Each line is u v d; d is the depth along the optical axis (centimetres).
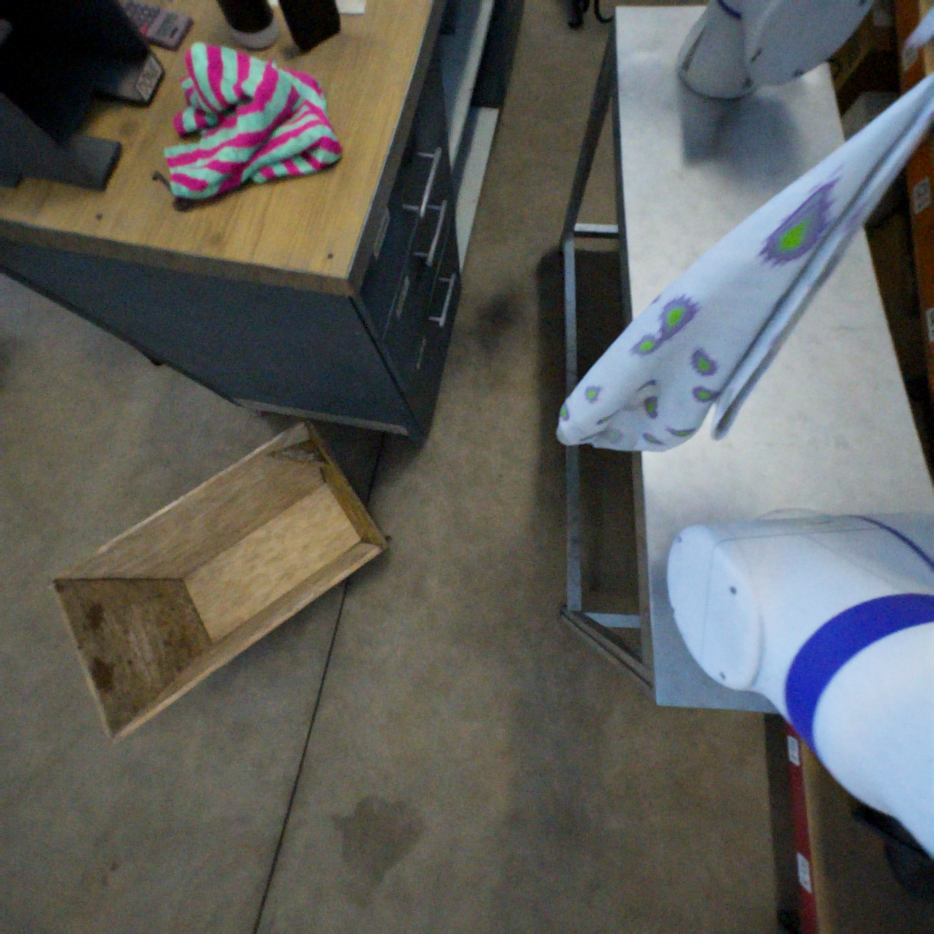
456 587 131.2
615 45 92.2
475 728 120.2
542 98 191.7
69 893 110.9
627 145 83.2
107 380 150.9
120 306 77.5
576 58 198.9
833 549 35.0
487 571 132.6
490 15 131.2
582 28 204.5
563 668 124.7
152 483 140.2
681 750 118.9
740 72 82.7
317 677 123.8
